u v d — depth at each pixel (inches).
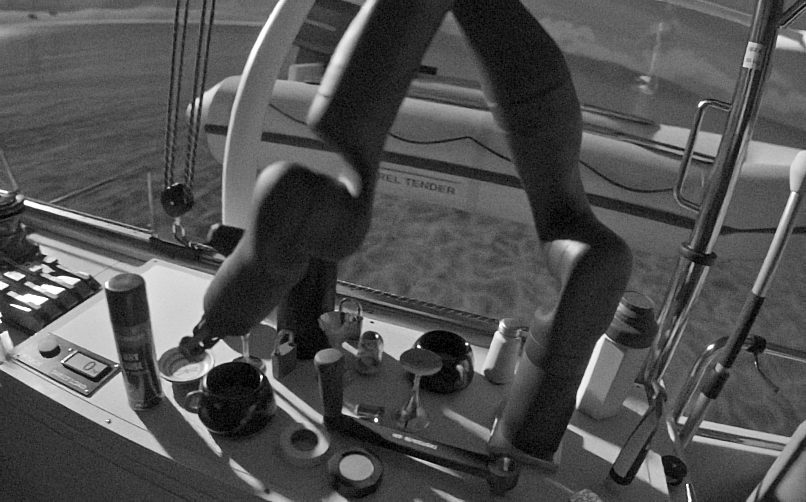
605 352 28.11
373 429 25.72
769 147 86.59
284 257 17.78
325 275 29.48
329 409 25.79
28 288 32.87
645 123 103.67
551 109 17.47
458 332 38.50
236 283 18.45
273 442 25.18
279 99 73.79
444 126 68.74
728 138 26.61
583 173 64.68
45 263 35.96
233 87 76.12
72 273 35.71
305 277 28.94
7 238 38.41
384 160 70.51
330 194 15.48
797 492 31.11
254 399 24.76
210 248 41.61
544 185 20.83
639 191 62.45
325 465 24.33
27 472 30.78
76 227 46.02
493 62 17.19
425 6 14.04
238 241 21.14
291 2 48.79
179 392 27.29
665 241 65.29
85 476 27.05
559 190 21.25
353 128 14.74
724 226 61.38
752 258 67.86
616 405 29.56
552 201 21.76
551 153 18.74
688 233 63.16
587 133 68.00
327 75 15.01
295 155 74.65
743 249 64.18
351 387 30.22
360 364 31.57
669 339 32.31
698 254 29.49
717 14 62.94
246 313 19.47
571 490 24.41
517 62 16.81
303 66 85.26
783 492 32.37
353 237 16.01
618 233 67.19
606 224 66.58
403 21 14.04
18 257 39.43
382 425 27.58
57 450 26.90
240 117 46.53
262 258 16.46
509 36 16.76
